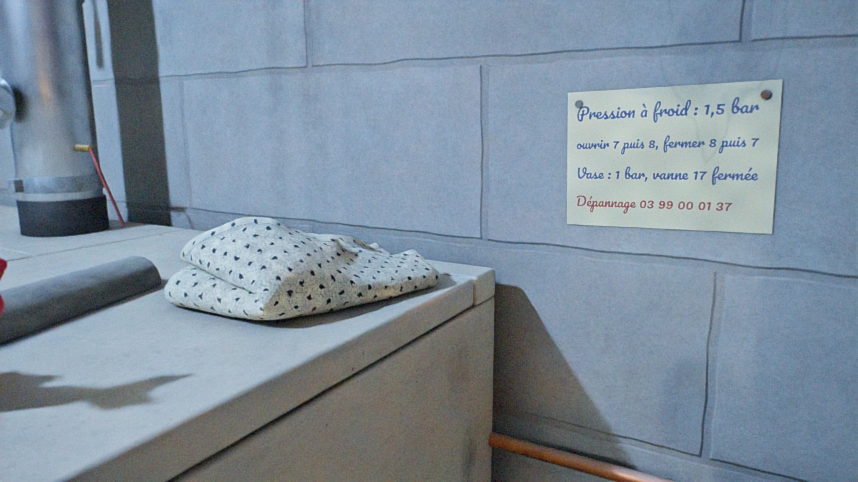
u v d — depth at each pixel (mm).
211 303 477
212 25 848
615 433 653
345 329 460
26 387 359
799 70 516
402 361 506
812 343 546
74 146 832
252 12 808
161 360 400
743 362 577
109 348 422
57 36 800
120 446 294
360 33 729
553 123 630
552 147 635
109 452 289
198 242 497
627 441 648
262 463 373
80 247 768
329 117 774
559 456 646
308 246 499
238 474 356
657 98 574
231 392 353
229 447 354
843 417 543
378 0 709
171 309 510
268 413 373
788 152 530
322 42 759
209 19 849
